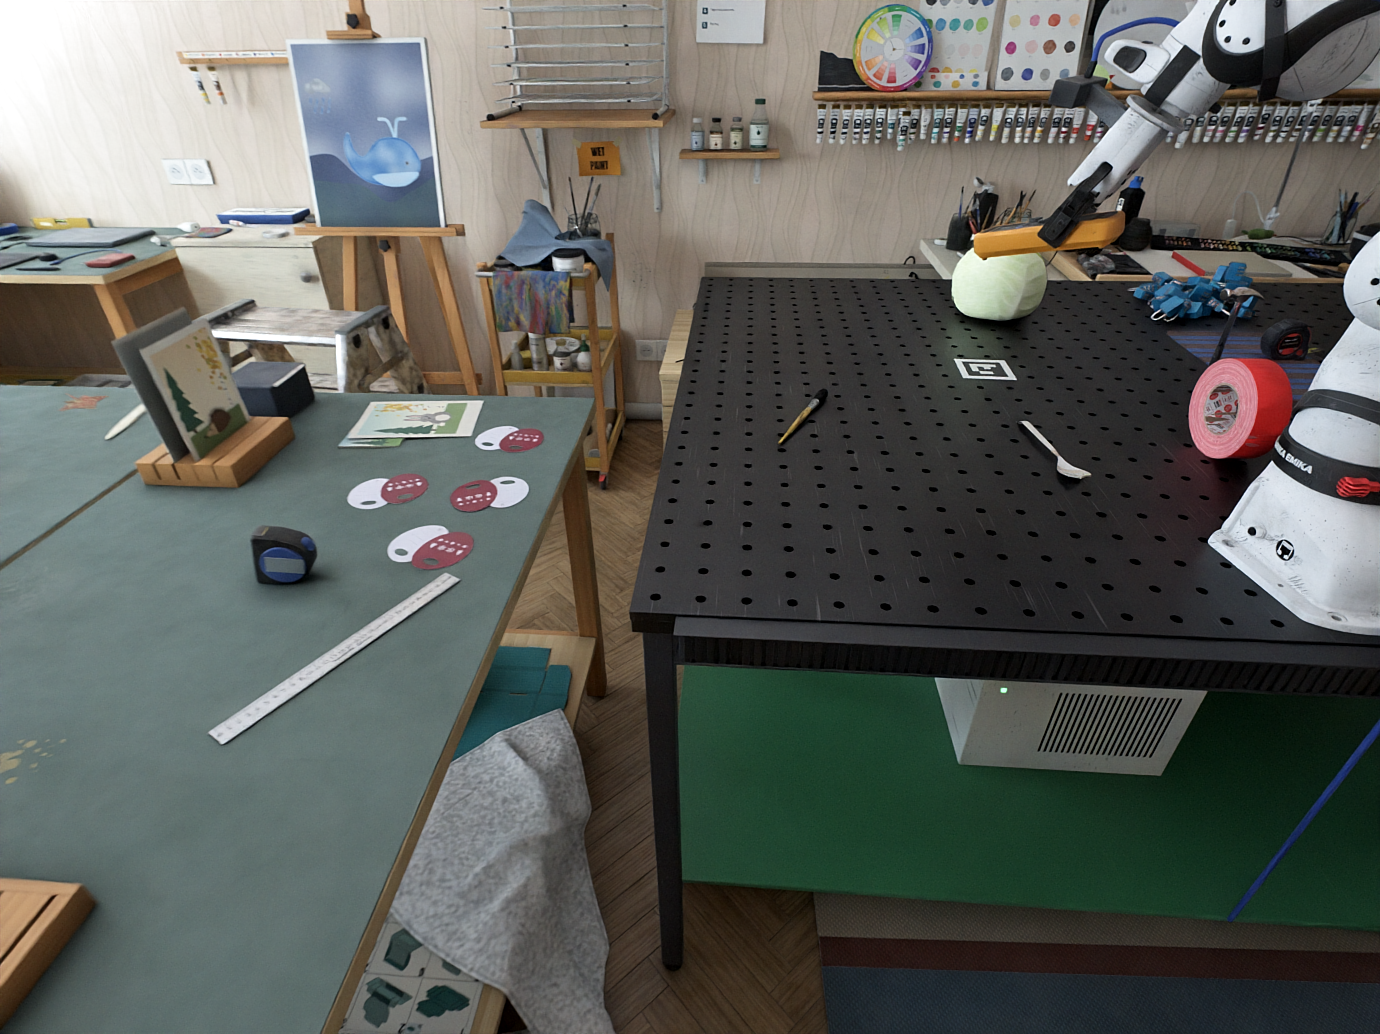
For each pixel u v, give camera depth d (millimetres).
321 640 847
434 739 725
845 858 1174
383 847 629
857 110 2268
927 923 1304
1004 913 1317
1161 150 2369
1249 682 733
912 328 1520
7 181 2716
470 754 1380
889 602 792
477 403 1385
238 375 1326
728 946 1282
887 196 2509
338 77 2049
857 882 1141
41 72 2501
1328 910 1096
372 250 2752
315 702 768
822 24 2253
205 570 961
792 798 1267
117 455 1232
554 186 2575
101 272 2215
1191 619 763
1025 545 876
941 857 1173
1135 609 777
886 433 1124
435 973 1064
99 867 617
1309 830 1205
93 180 2689
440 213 2162
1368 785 1275
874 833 1210
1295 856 1168
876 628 762
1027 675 758
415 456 1217
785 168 2485
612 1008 1202
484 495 1107
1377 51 701
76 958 556
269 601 907
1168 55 791
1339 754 1330
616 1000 1212
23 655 832
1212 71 707
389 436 1265
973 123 2263
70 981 542
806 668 770
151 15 2381
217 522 1057
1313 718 1400
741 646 764
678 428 1147
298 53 2035
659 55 2332
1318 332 1471
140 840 637
